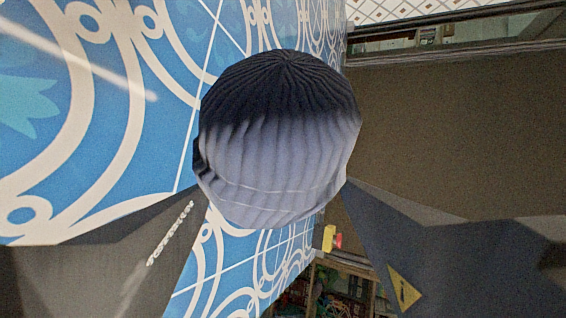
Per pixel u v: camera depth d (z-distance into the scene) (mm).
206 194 95
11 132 83
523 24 2700
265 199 77
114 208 119
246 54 222
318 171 70
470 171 1575
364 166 1875
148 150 134
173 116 149
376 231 79
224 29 188
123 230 58
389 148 1821
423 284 59
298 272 489
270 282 340
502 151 1523
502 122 1552
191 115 163
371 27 774
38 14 86
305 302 1775
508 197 1466
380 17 747
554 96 1466
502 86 1590
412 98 1820
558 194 1374
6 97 81
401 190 1729
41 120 90
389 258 73
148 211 70
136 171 129
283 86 56
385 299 1400
